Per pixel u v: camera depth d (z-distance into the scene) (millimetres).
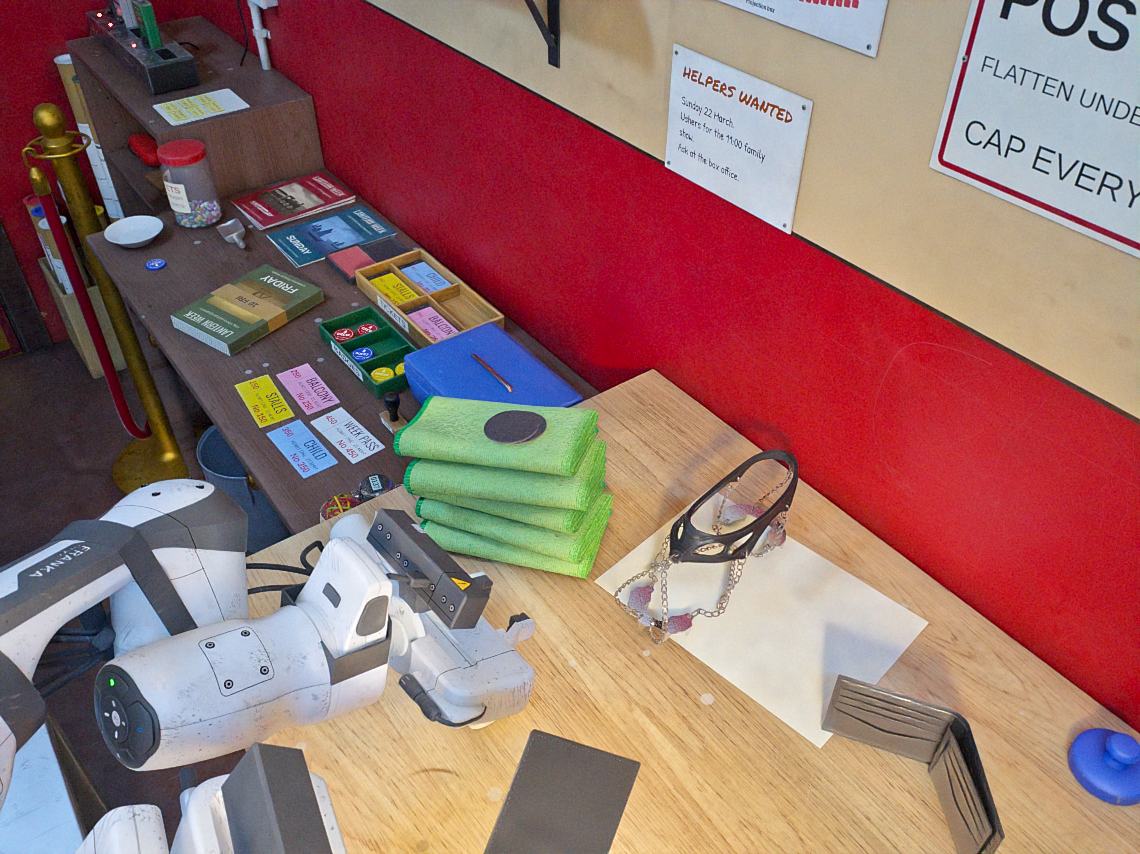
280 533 2238
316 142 2094
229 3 2231
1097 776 872
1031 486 924
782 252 1075
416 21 1547
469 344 1481
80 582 598
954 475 997
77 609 597
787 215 1042
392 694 959
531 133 1399
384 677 701
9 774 539
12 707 541
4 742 535
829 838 849
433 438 1025
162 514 671
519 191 1492
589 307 1457
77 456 2534
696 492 1181
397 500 1168
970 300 898
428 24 1519
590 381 1543
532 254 1536
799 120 976
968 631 1022
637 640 1011
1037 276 833
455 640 743
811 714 943
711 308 1217
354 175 2019
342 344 1580
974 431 954
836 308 1041
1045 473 905
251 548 2267
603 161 1282
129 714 602
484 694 700
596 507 1065
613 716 941
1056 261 813
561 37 1251
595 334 1474
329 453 1410
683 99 1104
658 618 1032
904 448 1040
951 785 843
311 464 1392
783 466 1224
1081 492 881
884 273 968
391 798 875
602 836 499
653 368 1379
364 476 1375
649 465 1218
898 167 905
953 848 842
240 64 2161
